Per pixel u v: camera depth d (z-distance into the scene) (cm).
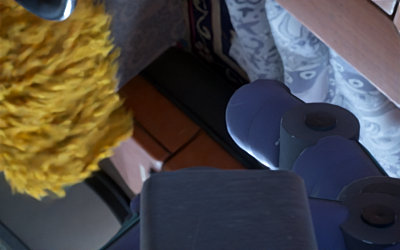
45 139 170.2
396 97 52.4
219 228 9.0
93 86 170.0
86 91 167.2
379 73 52.1
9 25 143.5
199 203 9.3
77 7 148.3
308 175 16.4
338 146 16.5
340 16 51.5
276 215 9.2
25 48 148.4
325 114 17.3
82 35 153.4
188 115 189.3
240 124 18.0
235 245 8.8
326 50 158.2
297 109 17.5
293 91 161.7
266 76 170.4
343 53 53.5
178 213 9.2
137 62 184.5
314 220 14.0
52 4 32.7
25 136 167.4
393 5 47.7
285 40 155.0
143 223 9.2
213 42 195.9
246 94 18.1
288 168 17.2
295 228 9.0
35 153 173.0
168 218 9.1
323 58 158.4
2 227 306.9
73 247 302.1
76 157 181.2
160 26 182.5
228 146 185.8
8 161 175.1
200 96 191.6
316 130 17.0
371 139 164.0
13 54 148.3
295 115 17.3
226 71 199.8
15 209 308.1
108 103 180.5
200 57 204.6
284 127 17.1
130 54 181.0
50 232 301.6
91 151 184.5
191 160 185.8
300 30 152.6
